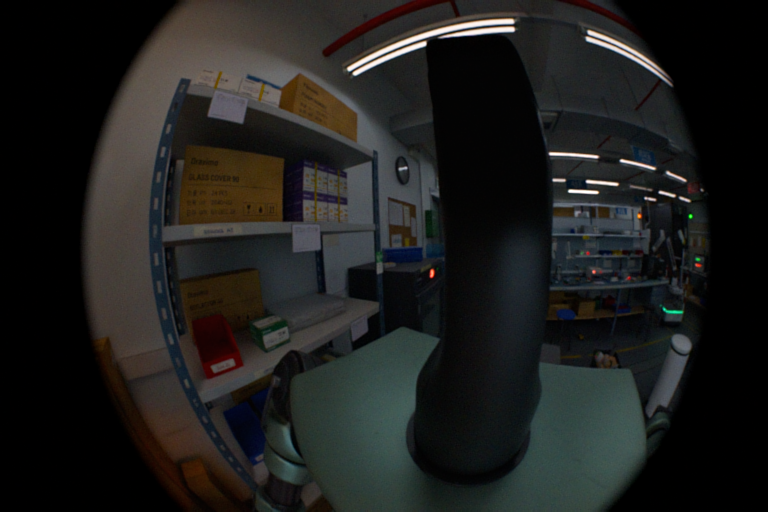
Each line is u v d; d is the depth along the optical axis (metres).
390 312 1.207
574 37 0.457
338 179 0.817
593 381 0.082
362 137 1.518
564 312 1.971
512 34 0.963
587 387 0.081
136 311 0.222
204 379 0.267
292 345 0.524
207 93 0.219
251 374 0.361
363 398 0.127
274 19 0.562
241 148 0.525
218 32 0.300
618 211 1.898
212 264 0.591
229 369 0.334
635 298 1.748
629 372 0.060
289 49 0.757
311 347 0.553
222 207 0.379
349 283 1.349
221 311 0.498
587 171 3.872
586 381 0.087
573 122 1.157
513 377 0.050
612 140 1.861
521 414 0.052
